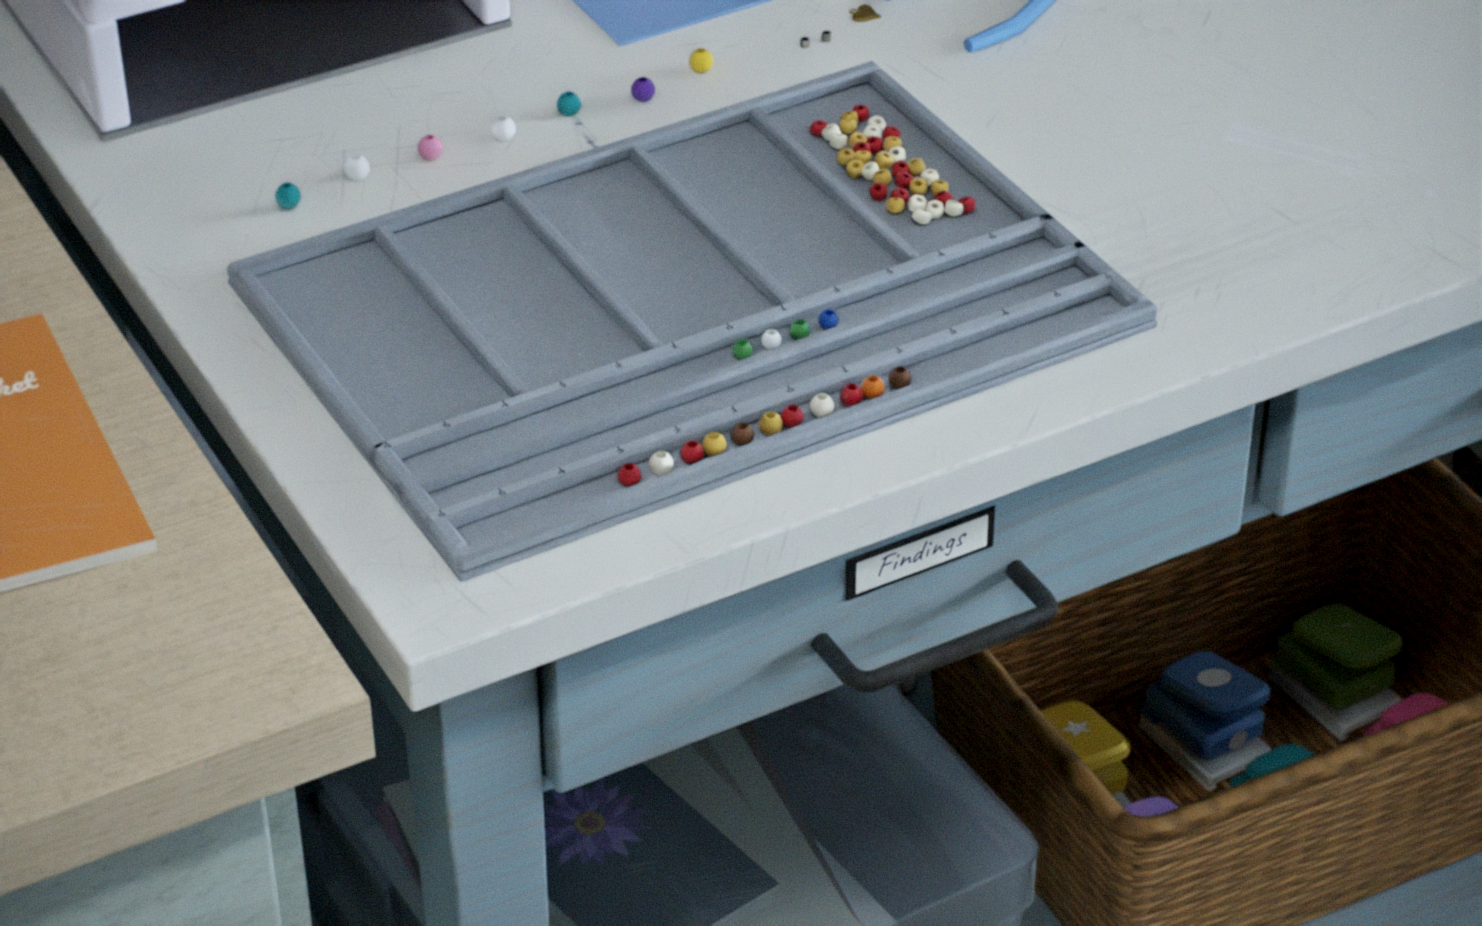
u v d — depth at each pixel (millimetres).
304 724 1183
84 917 1212
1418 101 1506
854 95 1506
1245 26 1559
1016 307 1360
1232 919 1788
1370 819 1786
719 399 1325
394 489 1281
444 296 1369
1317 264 1404
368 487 1289
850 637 1352
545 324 1367
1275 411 1425
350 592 1247
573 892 1751
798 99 1496
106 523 1262
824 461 1299
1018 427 1316
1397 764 1759
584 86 1521
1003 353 1335
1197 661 1923
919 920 1838
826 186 1438
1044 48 1545
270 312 1361
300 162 1472
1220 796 1702
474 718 1278
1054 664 1920
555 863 1768
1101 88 1517
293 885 1288
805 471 1295
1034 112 1501
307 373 1334
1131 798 1905
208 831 1219
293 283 1391
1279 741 1942
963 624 1384
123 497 1275
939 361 1345
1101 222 1430
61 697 1194
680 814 1797
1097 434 1328
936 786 1922
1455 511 1907
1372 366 1423
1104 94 1513
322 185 1458
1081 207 1439
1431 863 1854
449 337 1360
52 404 1322
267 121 1499
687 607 1265
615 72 1531
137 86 1517
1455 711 1754
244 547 1260
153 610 1231
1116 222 1430
